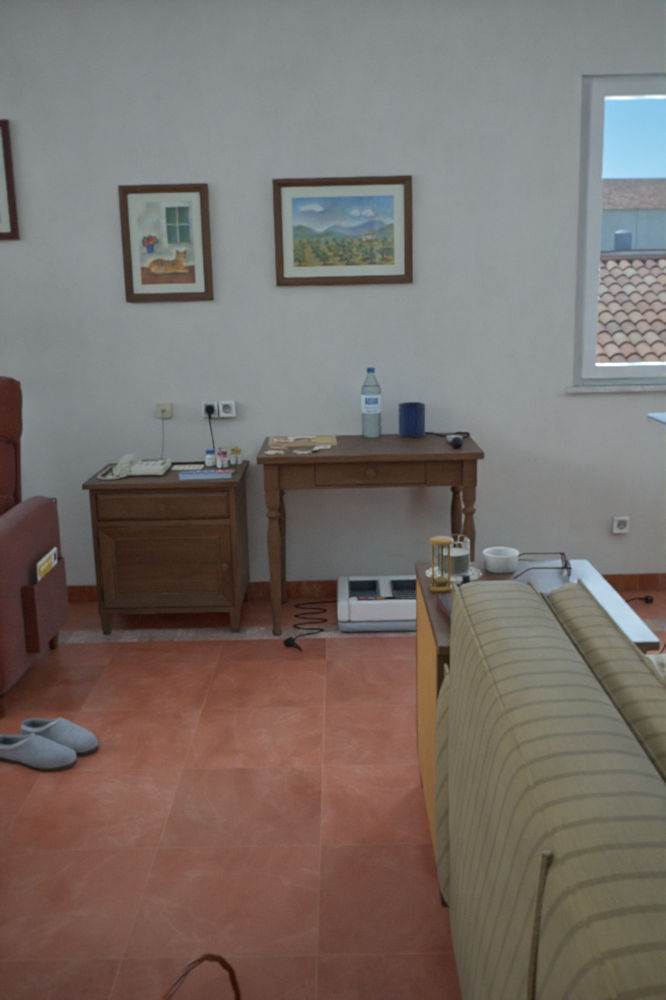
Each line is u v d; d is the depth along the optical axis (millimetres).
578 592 1628
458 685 1568
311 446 3823
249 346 4046
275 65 3808
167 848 2379
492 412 4101
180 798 2611
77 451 4146
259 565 4252
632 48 3789
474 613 1550
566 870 876
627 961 744
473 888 1372
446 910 2119
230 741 2932
